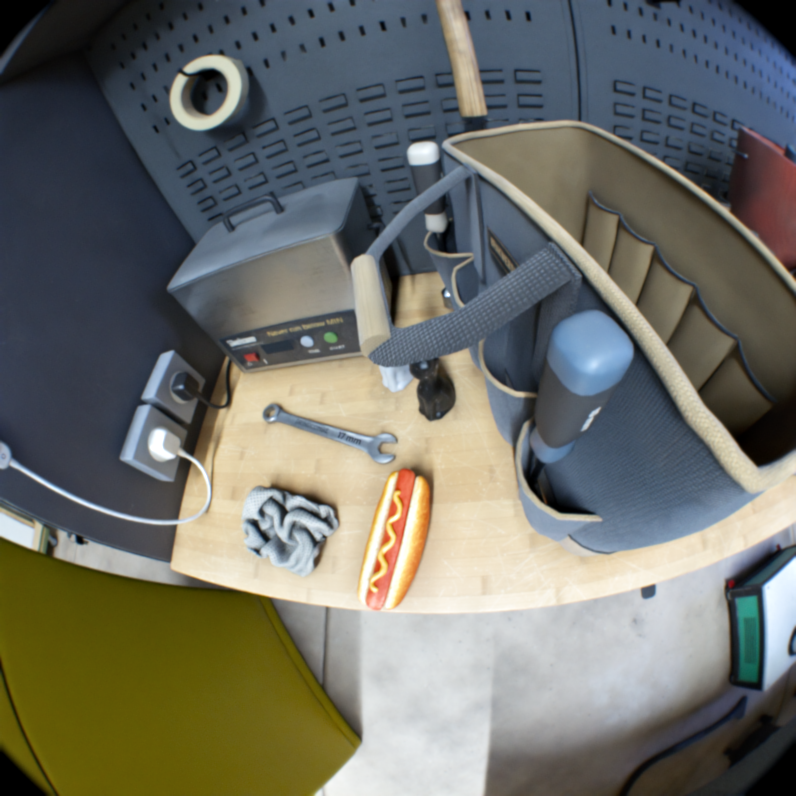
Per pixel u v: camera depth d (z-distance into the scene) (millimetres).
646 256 272
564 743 612
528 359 256
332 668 992
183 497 437
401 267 556
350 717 859
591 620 877
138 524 342
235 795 262
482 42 216
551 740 639
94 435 295
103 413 312
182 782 207
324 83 276
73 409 265
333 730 747
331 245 318
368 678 950
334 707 878
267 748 487
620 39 150
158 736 285
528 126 281
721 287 184
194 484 445
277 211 351
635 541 145
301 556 340
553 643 875
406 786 628
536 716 723
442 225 325
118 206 305
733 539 220
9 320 167
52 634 259
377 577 278
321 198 345
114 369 334
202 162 350
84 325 281
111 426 324
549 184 358
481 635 965
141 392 382
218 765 325
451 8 154
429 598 301
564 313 158
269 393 502
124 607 517
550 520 202
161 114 262
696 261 206
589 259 128
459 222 349
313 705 808
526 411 249
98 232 281
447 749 718
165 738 294
